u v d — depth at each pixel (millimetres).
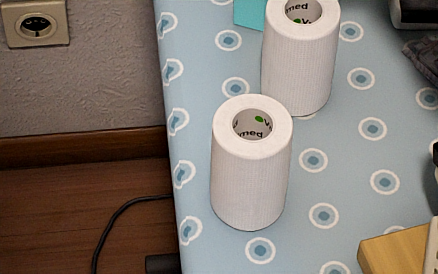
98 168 1816
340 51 802
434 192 737
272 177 679
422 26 807
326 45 720
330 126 765
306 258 708
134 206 1777
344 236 718
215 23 814
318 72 736
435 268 665
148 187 1797
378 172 745
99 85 1703
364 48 803
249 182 677
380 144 758
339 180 741
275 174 678
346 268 705
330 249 712
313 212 727
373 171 745
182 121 767
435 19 801
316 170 745
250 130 694
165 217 1767
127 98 1732
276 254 710
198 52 799
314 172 744
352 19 818
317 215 726
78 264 1719
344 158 751
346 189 737
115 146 1799
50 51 1635
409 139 760
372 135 762
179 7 822
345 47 804
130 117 1768
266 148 662
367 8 824
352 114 771
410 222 724
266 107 678
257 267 704
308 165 747
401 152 754
